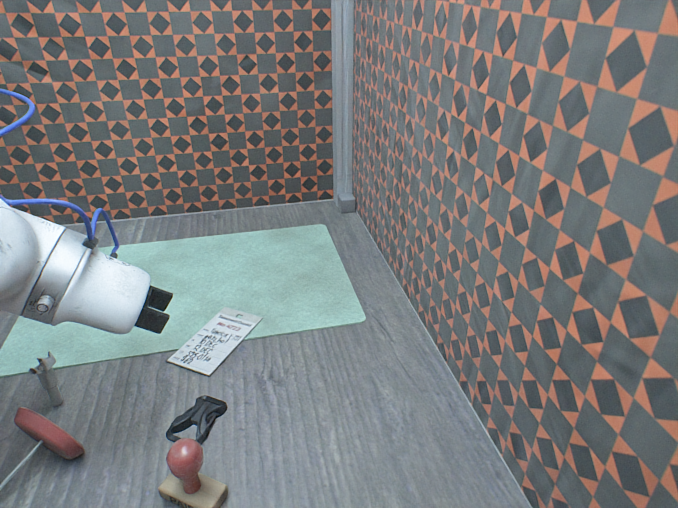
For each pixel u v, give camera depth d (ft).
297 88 2.673
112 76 2.454
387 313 2.064
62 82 2.422
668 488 0.866
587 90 0.938
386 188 2.263
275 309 2.081
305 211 2.924
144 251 2.512
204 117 2.644
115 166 2.672
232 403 1.648
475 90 1.352
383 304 2.118
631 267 0.882
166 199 2.825
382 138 2.234
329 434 1.537
